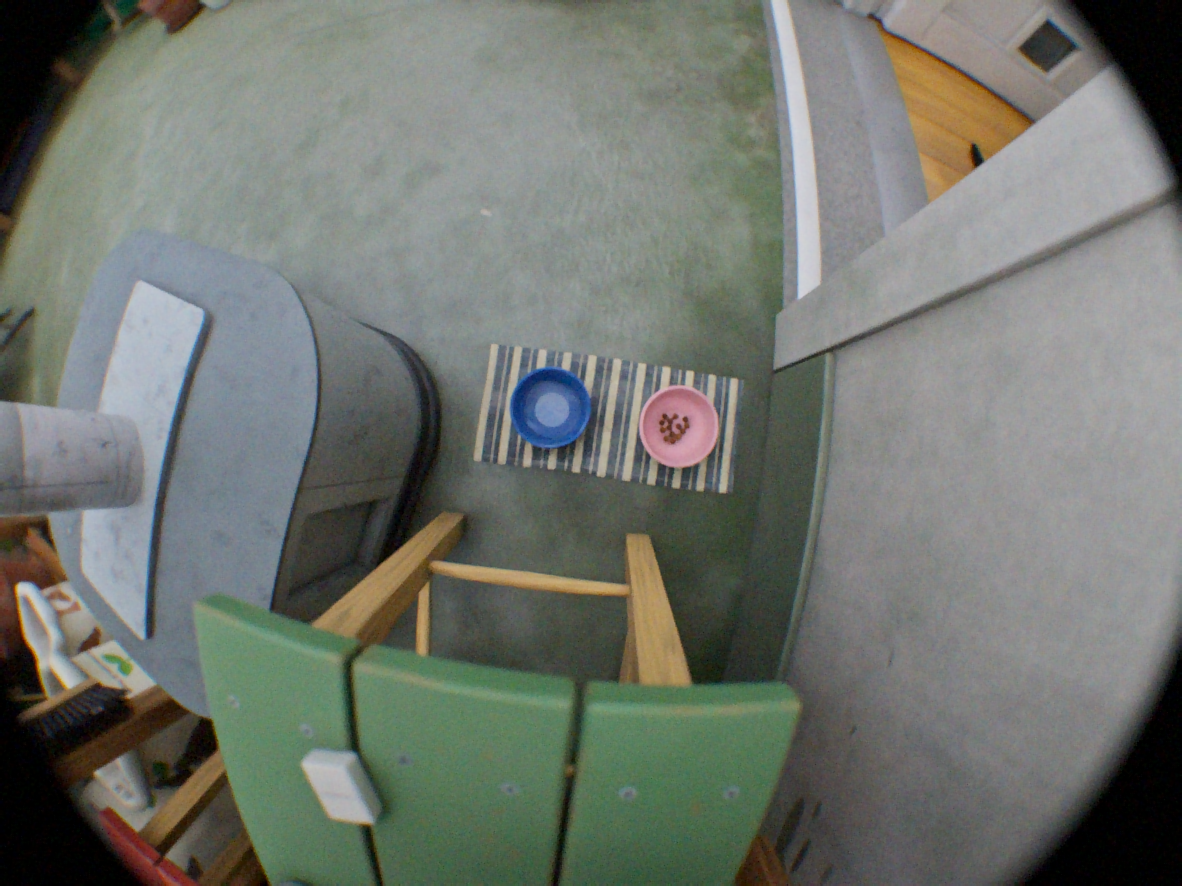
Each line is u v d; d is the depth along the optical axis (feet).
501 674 0.551
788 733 0.493
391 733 0.492
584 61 2.120
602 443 1.957
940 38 1.963
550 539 1.932
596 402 1.970
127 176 2.109
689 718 0.496
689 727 0.495
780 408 1.834
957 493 0.789
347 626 0.775
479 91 2.102
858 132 2.103
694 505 1.944
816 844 0.813
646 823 0.482
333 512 1.361
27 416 0.515
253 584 0.953
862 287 1.245
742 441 1.965
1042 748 0.336
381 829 0.475
